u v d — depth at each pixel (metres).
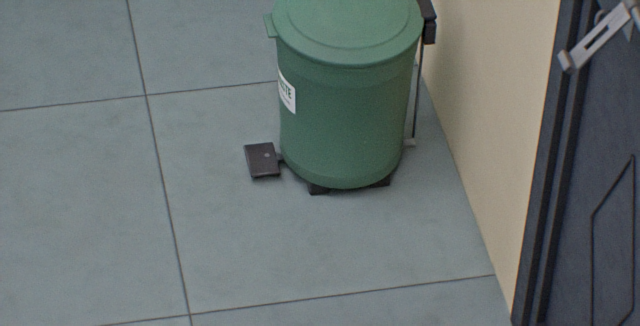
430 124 3.286
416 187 3.165
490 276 3.016
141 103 3.304
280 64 3.008
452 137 3.205
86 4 3.509
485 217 3.042
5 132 3.237
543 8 2.579
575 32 2.467
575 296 2.670
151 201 3.120
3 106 3.287
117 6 3.508
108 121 3.266
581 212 2.593
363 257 3.039
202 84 3.348
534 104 2.679
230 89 3.340
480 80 2.970
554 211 2.671
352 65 2.893
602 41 2.190
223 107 3.303
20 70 3.361
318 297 2.970
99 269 3.000
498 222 2.962
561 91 2.540
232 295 2.967
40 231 3.060
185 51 3.415
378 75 2.930
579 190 2.591
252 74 3.373
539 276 2.789
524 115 2.738
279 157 3.176
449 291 2.988
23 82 3.337
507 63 2.798
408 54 2.953
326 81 2.932
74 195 3.125
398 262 3.033
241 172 3.180
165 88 3.337
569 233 2.663
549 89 2.583
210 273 3.001
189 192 3.139
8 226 3.066
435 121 3.293
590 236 2.554
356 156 3.058
